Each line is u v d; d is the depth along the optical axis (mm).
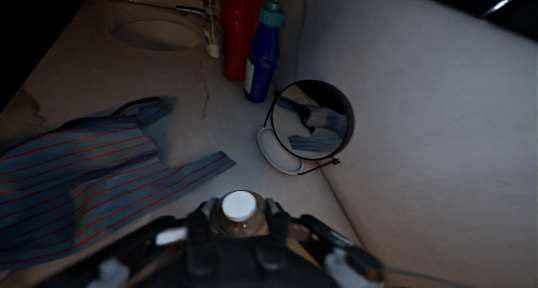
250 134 393
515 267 136
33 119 298
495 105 130
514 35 116
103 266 60
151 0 679
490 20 120
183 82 450
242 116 423
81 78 379
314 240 111
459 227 165
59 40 439
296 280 59
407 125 191
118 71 419
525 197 125
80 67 398
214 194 291
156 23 708
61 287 50
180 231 98
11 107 302
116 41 492
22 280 187
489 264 150
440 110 161
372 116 231
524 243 129
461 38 140
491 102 131
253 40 319
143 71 440
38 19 660
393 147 212
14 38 701
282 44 439
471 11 127
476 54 134
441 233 180
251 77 381
